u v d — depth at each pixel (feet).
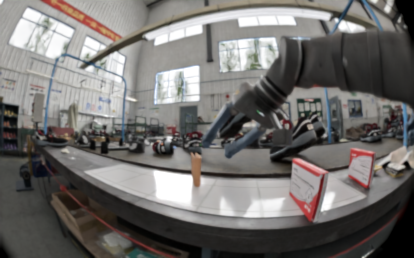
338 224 0.338
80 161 1.702
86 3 11.722
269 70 0.679
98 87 16.451
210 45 18.731
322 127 1.734
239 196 0.957
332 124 11.765
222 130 2.573
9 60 4.093
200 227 0.638
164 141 3.285
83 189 1.091
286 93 0.642
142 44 24.853
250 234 0.539
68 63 11.694
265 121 0.802
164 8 24.186
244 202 0.850
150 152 3.311
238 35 18.131
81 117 13.986
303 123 1.515
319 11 1.667
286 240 0.457
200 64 19.838
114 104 19.310
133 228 3.128
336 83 0.341
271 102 0.690
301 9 1.854
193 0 21.780
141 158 2.499
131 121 22.762
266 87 0.684
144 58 24.092
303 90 14.426
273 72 0.642
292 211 0.604
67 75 11.803
